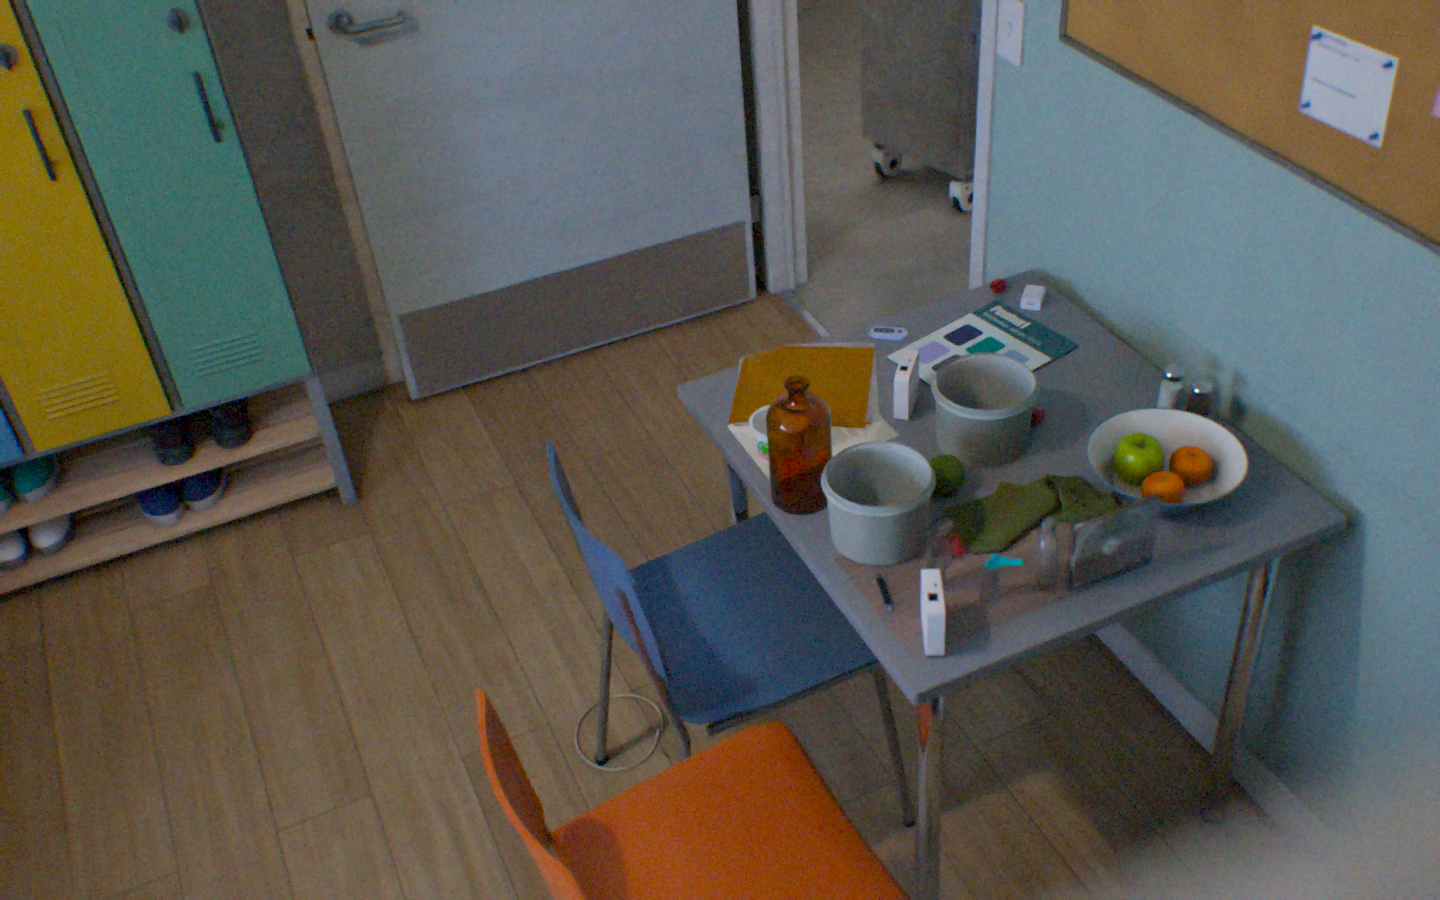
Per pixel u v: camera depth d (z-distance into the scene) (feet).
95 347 9.816
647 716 9.540
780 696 7.587
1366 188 6.368
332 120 11.274
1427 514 6.710
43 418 9.939
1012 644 6.534
